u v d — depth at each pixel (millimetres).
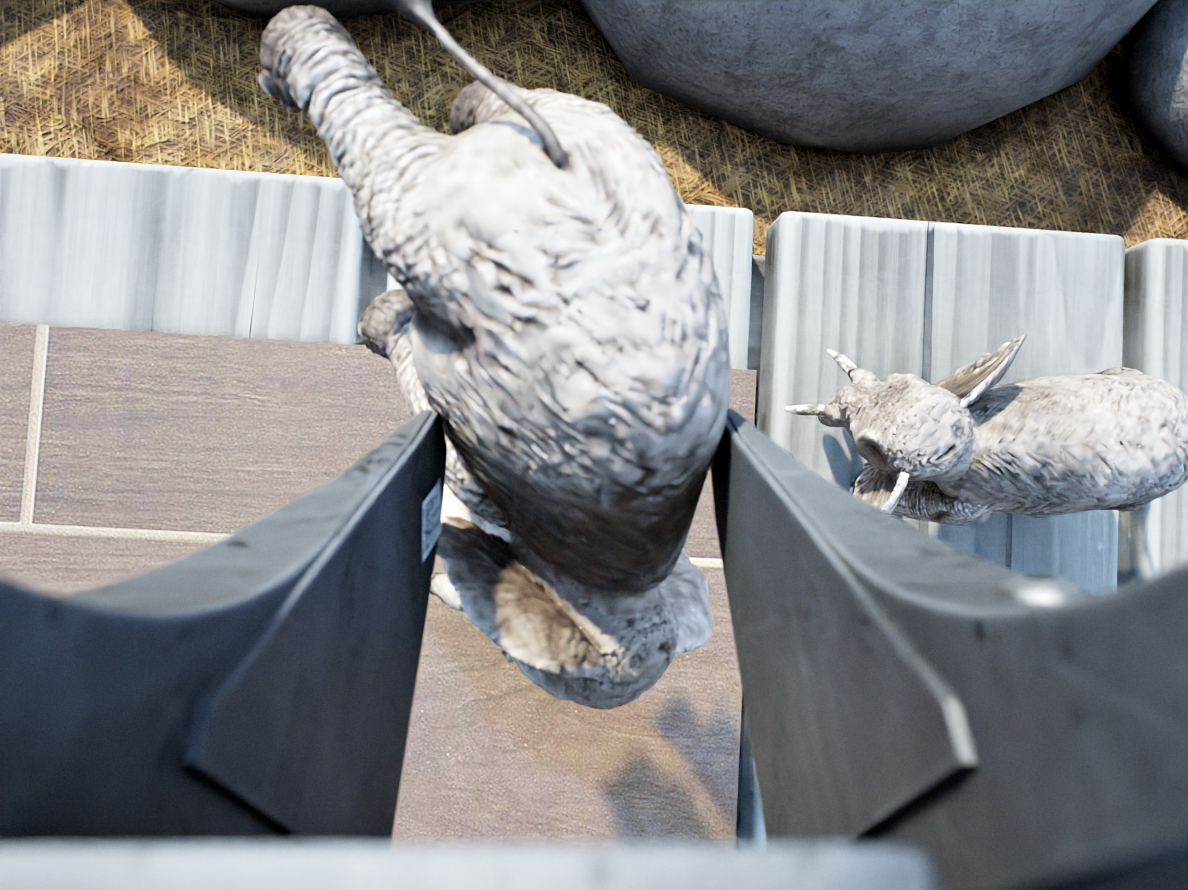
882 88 808
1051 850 53
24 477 317
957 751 63
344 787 100
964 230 346
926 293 344
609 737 324
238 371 323
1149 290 351
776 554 110
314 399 324
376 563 109
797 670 104
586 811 323
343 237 332
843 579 85
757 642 124
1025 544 341
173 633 60
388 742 120
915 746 70
